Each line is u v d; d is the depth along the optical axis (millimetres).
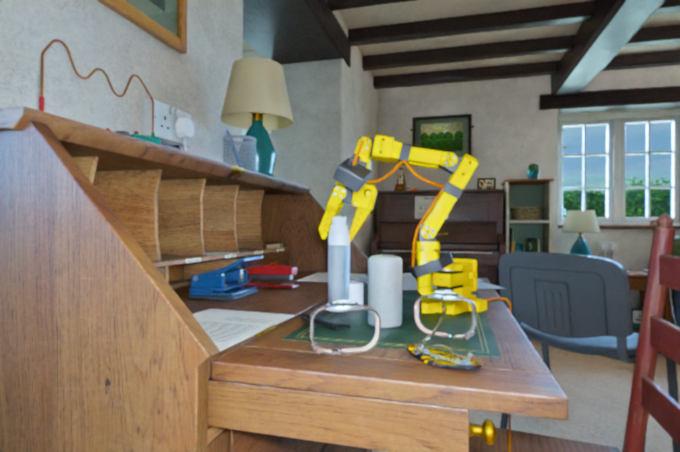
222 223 1051
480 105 3785
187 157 718
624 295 1433
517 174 3701
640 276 3035
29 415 449
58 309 440
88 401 429
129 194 780
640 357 847
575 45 2896
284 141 2838
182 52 1107
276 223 1327
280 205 1324
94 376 428
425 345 482
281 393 400
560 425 1952
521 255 1684
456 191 649
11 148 459
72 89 806
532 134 3672
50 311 443
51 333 442
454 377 381
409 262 3360
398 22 2778
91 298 429
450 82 3664
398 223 3570
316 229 1293
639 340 855
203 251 903
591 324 1517
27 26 721
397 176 3971
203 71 1226
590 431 1896
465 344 488
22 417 451
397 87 3978
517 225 3669
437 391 362
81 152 595
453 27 2697
